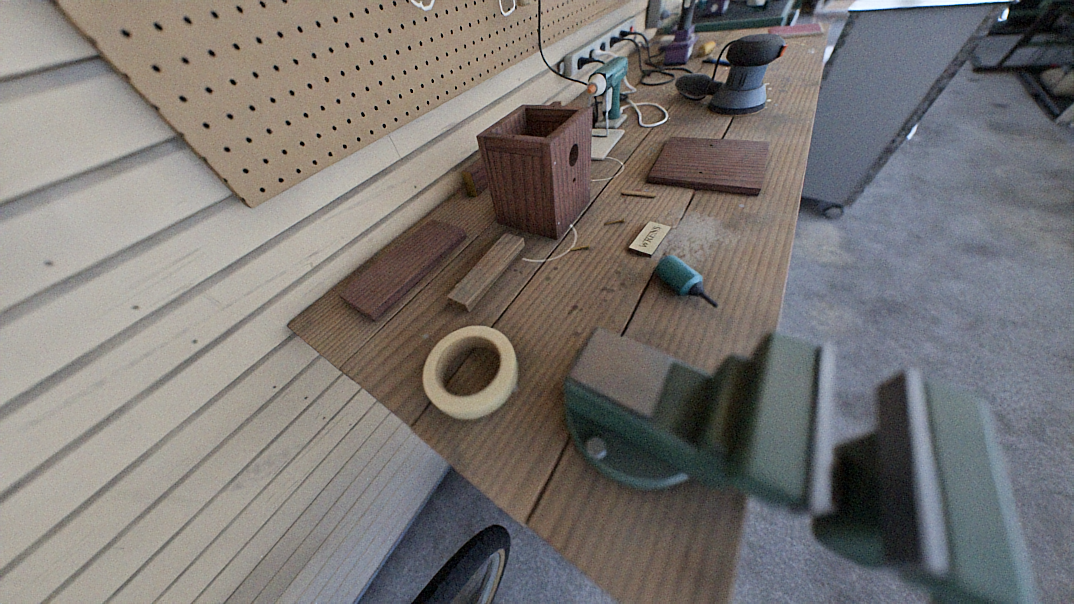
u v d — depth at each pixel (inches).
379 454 30.54
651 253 17.13
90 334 12.63
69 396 12.81
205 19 11.66
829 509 7.49
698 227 18.35
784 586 31.44
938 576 4.93
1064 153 66.41
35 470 12.78
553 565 35.42
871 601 29.86
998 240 54.60
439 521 40.14
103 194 11.83
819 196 63.87
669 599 8.47
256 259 16.66
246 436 19.30
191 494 17.79
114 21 10.12
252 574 23.12
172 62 11.37
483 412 12.46
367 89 17.19
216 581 20.93
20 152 10.13
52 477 13.18
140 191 12.52
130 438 14.75
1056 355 41.22
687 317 14.37
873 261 55.97
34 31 9.66
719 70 35.89
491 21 22.62
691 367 9.81
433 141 23.53
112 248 12.31
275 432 20.62
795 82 30.13
